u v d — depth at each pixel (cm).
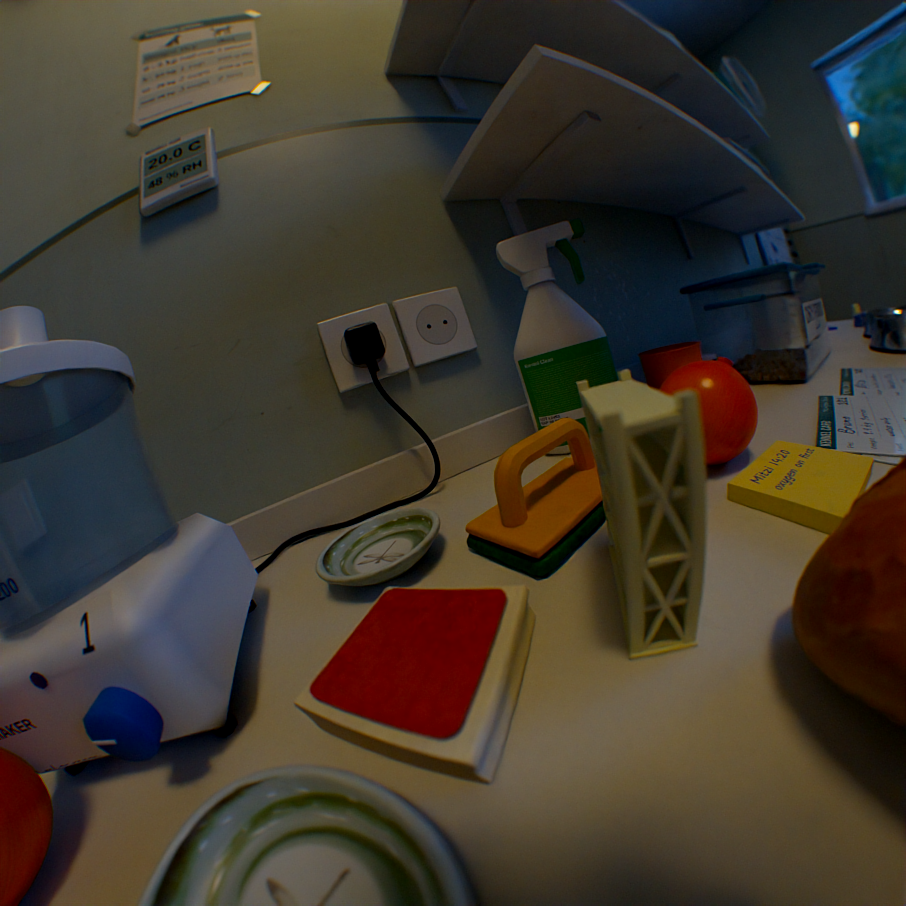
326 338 31.5
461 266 36.8
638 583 8.1
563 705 8.4
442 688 8.1
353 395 34.2
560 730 7.5
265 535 30.8
